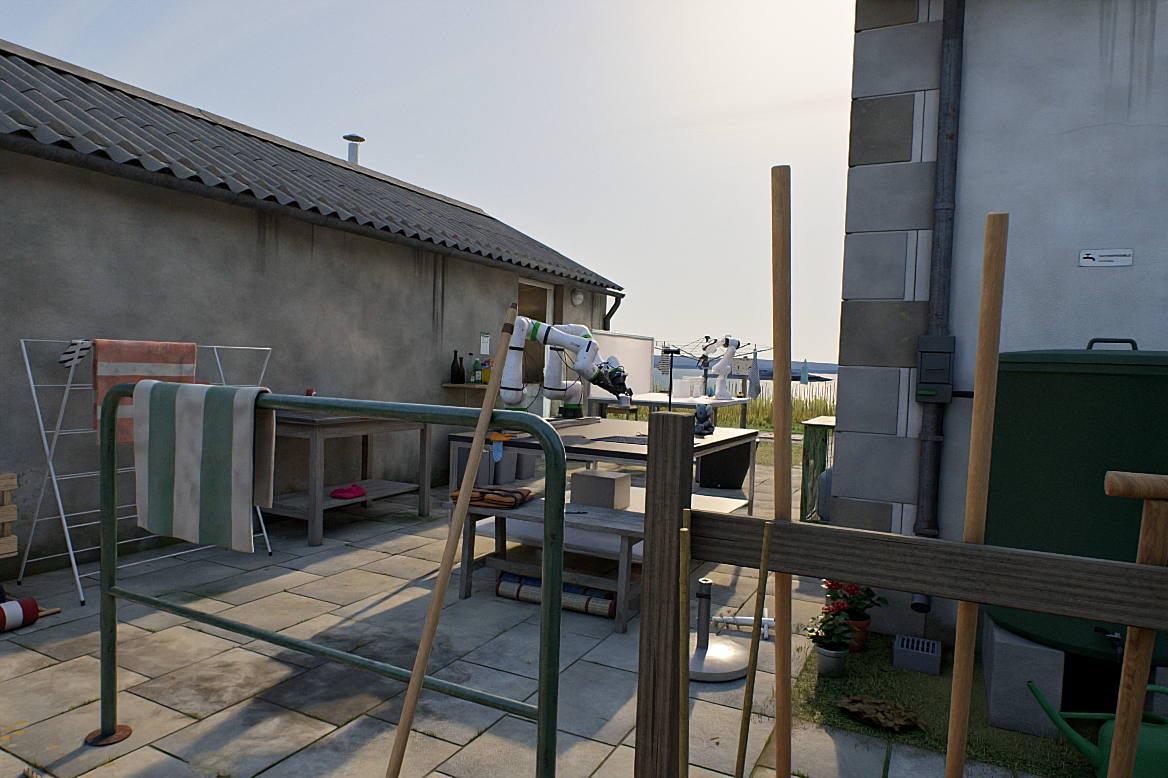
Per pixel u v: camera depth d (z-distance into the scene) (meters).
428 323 6.368
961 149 3.080
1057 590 0.966
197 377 4.423
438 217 7.536
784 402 1.095
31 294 3.588
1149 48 2.780
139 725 2.246
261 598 3.469
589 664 2.840
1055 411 2.320
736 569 4.255
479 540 4.720
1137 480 0.925
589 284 9.153
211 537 1.890
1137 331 2.823
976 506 1.013
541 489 6.688
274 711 2.372
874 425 3.259
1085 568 0.951
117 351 3.358
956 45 2.993
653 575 1.160
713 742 2.279
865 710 2.440
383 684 2.600
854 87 3.259
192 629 3.050
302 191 5.061
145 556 4.071
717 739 2.298
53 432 3.712
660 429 1.149
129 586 3.550
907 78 3.161
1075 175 2.900
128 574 3.737
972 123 3.058
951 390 3.006
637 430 4.824
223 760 2.074
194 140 5.189
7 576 3.554
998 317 0.934
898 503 3.227
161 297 4.191
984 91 3.035
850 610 3.040
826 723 2.426
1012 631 2.492
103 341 3.307
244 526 1.827
